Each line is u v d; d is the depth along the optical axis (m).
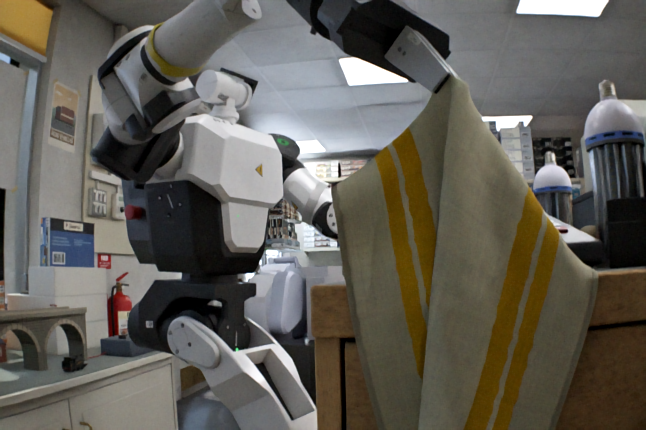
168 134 0.908
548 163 0.817
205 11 0.548
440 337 0.320
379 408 0.342
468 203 0.341
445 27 3.201
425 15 3.034
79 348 1.695
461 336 0.317
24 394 1.152
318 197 1.161
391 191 0.362
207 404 3.531
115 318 2.730
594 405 0.327
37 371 1.428
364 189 0.361
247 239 1.041
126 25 2.978
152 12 2.851
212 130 0.969
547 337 0.322
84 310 1.710
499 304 0.326
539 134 5.960
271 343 1.083
